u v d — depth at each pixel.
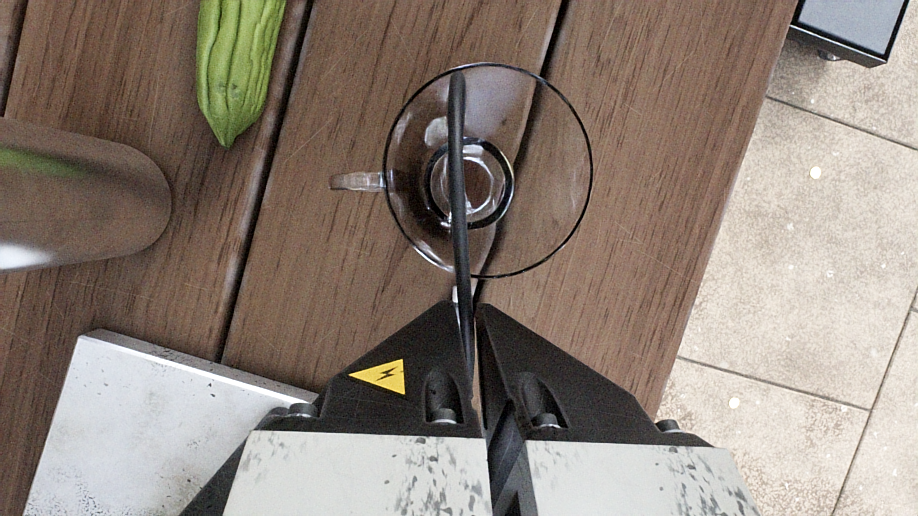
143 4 0.236
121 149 0.218
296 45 0.250
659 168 0.271
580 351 0.279
